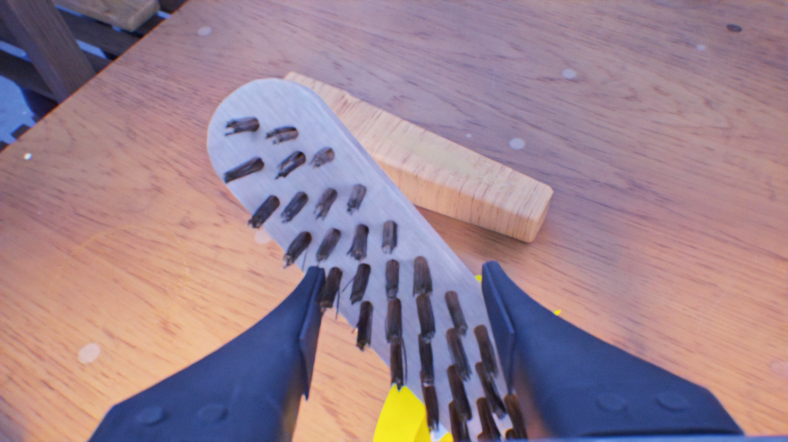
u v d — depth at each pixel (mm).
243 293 388
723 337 347
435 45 516
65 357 372
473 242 397
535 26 520
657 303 362
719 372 335
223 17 562
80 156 471
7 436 346
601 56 491
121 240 421
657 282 370
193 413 103
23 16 558
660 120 446
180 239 417
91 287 400
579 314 362
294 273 394
